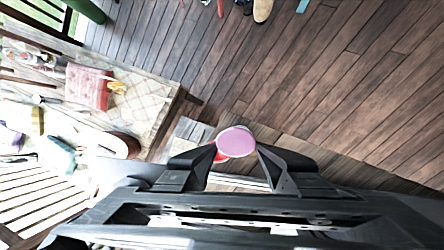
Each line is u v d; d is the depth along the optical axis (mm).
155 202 52
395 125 820
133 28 1091
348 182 284
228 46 951
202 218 61
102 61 733
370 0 738
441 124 770
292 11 828
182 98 766
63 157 873
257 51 916
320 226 55
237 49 942
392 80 782
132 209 57
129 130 788
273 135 301
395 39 745
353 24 774
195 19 968
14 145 1005
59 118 903
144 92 712
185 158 75
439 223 230
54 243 207
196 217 61
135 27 1088
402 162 848
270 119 982
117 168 385
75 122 874
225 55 968
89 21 1173
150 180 364
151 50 1092
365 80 811
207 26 958
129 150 713
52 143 882
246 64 948
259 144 114
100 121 827
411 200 233
